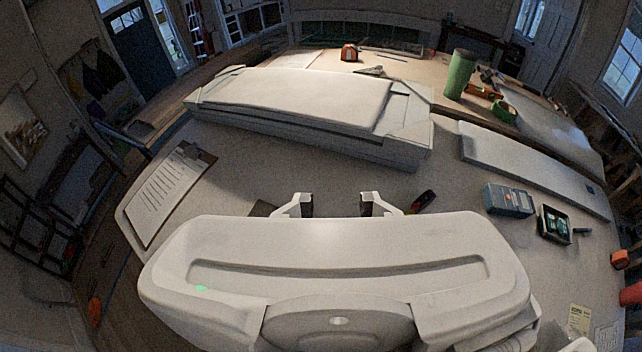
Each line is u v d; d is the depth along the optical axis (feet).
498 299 0.167
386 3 5.667
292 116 1.378
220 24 8.406
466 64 1.473
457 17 4.975
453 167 1.387
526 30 6.347
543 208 1.072
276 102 1.500
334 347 0.181
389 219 0.346
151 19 6.145
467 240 0.277
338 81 1.675
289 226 0.330
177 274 0.207
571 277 0.696
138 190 1.350
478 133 1.539
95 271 2.611
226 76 2.025
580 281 0.641
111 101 6.114
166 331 2.264
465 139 1.489
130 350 1.688
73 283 2.043
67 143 2.456
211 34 8.957
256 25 13.682
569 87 4.036
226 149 1.604
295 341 0.191
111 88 5.645
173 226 1.153
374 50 2.768
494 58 5.423
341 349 0.186
